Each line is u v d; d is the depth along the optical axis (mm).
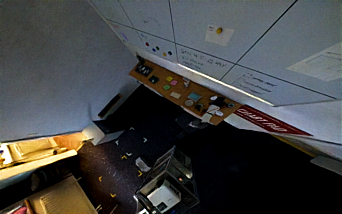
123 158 2019
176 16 388
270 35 273
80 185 2272
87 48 916
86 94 1304
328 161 1038
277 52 302
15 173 1604
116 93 1699
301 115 520
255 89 523
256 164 1312
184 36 462
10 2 526
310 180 1138
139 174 1864
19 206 1587
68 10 674
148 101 1957
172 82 1002
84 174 2339
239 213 1320
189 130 971
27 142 2404
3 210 1481
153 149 1820
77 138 2549
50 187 1975
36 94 930
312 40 236
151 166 1801
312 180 1133
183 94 961
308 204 1125
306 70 302
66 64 904
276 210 1206
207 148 1525
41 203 1693
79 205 1906
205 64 573
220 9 284
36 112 1057
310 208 1117
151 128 1877
